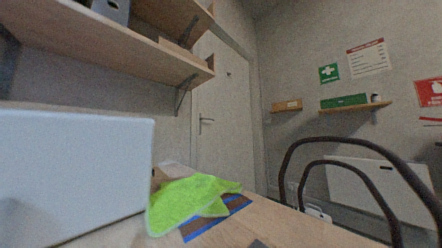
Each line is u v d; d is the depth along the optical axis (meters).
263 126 1.572
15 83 0.366
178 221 0.209
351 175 0.926
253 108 1.573
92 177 0.193
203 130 0.973
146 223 0.202
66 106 0.432
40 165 0.162
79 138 0.189
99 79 0.503
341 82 1.076
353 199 0.907
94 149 0.199
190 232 0.189
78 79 0.461
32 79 0.388
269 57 1.622
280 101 1.458
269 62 1.615
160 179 0.421
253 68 1.633
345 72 1.063
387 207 0.325
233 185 0.338
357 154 0.967
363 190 0.876
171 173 0.485
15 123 0.153
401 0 0.881
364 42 0.996
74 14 0.291
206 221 0.212
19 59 0.376
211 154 1.004
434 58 0.767
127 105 0.562
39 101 0.393
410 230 0.763
